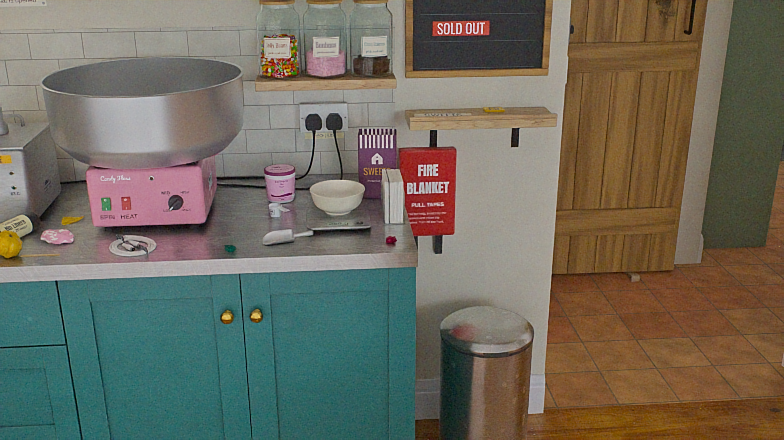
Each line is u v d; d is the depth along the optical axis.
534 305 2.888
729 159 4.247
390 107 2.586
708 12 3.790
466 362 2.504
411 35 2.499
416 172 2.635
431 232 2.712
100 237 2.163
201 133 2.064
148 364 2.154
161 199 2.160
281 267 2.053
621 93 3.792
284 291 2.105
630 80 3.773
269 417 2.233
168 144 2.023
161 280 2.066
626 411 3.035
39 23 2.417
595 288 3.980
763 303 3.830
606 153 3.891
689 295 3.908
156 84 2.437
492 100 2.614
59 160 2.558
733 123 4.179
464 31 2.511
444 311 2.866
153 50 2.464
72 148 2.044
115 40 2.445
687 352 3.423
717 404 3.075
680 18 3.688
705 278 4.080
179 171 2.138
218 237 2.161
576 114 3.813
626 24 3.681
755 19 3.999
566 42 2.568
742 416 3.004
